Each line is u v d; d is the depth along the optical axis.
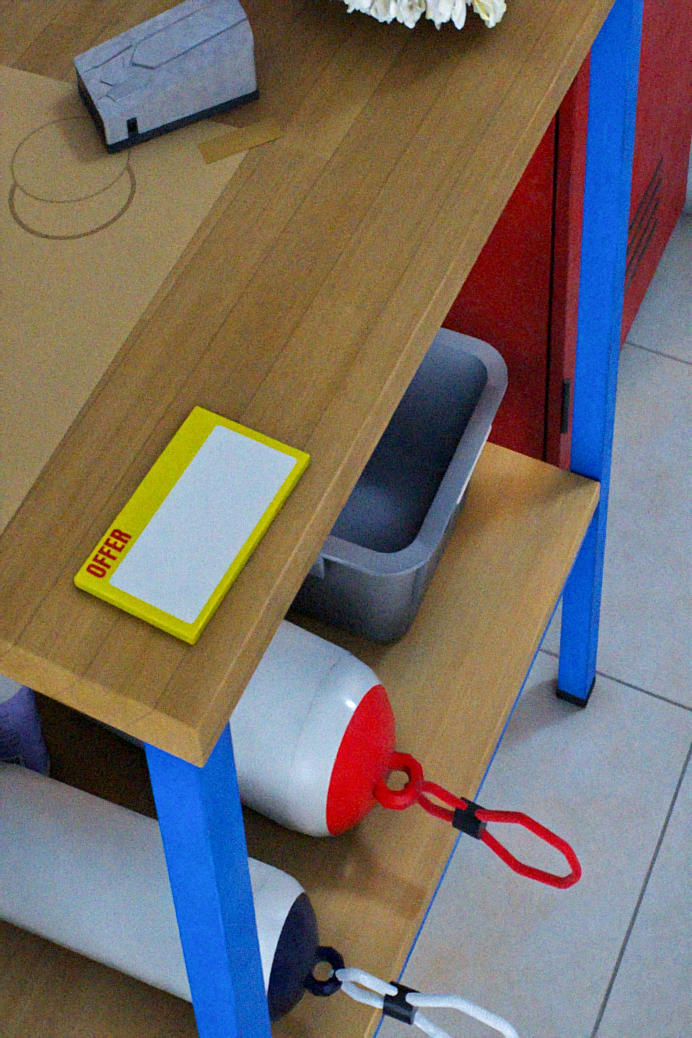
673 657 1.839
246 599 0.834
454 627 1.494
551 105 1.096
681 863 1.680
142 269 0.992
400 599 1.435
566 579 1.577
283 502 0.870
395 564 1.378
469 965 1.623
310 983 1.228
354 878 1.342
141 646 0.819
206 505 0.867
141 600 0.830
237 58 1.066
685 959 1.614
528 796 1.738
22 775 1.303
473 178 1.030
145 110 1.056
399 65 1.108
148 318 0.965
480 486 1.596
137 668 0.811
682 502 1.977
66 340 0.957
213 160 1.053
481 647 1.479
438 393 1.564
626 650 1.848
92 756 1.427
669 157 2.016
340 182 1.034
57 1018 1.278
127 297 0.977
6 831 1.266
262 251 0.997
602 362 1.511
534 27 1.128
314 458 0.891
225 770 0.866
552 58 1.105
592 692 1.815
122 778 1.411
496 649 1.477
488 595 1.515
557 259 1.678
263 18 1.150
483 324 1.772
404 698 1.449
